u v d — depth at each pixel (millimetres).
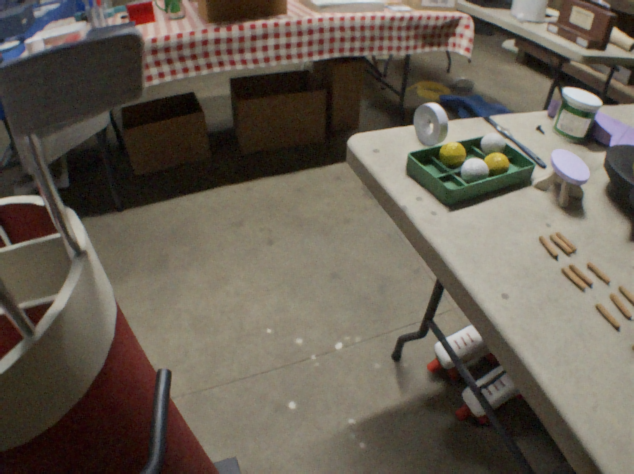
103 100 207
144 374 376
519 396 1086
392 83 2838
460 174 621
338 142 2164
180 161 1972
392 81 2869
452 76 3035
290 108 1963
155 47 1252
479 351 1095
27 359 212
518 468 965
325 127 2288
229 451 1004
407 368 1201
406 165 625
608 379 367
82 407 271
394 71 3036
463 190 560
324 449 1018
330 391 1144
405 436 1045
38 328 222
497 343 428
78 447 280
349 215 1717
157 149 1873
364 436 1046
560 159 578
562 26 1475
